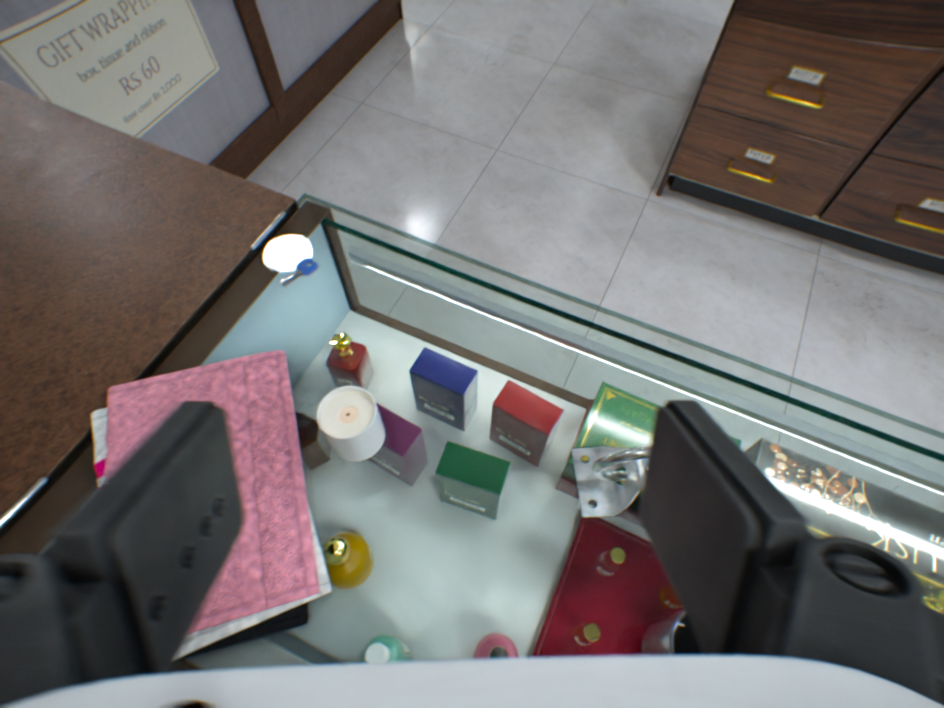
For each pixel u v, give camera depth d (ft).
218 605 1.570
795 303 5.789
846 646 0.201
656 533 0.371
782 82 4.936
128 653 0.259
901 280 5.968
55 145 2.582
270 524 1.681
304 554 1.646
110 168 2.524
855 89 4.759
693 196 6.509
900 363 5.457
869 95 4.756
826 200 5.693
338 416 1.746
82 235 2.327
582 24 8.223
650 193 6.540
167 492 0.279
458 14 8.280
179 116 5.321
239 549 1.645
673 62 7.809
